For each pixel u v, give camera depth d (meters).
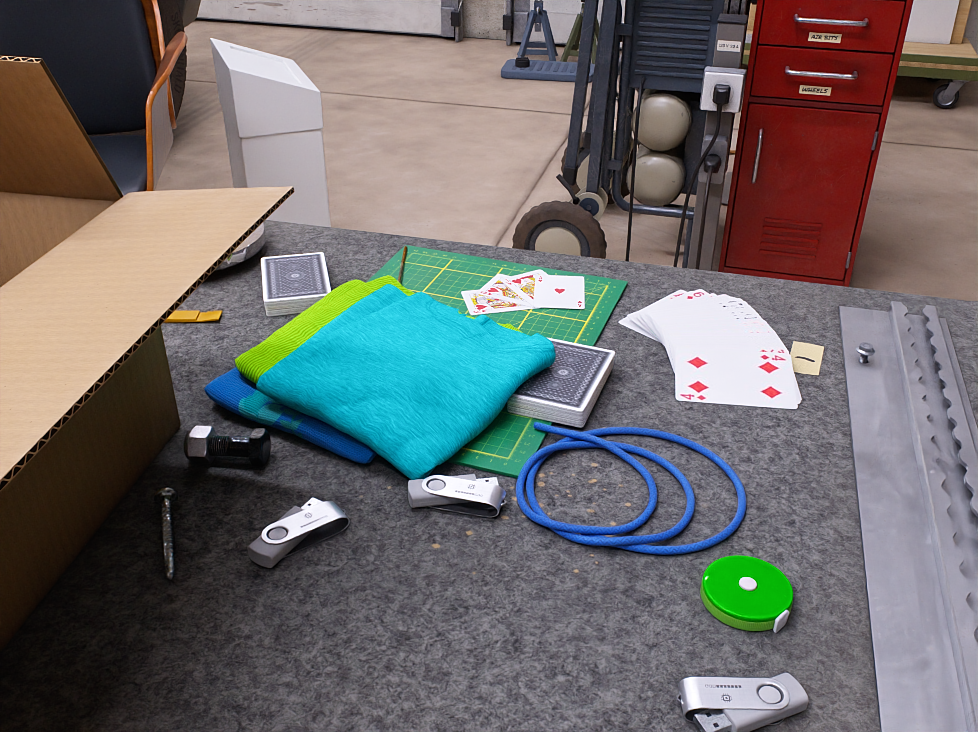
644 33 2.347
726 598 0.527
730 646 0.512
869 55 2.177
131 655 0.505
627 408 0.701
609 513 0.603
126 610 0.532
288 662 0.502
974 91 4.191
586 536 0.575
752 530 0.590
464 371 0.678
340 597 0.541
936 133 3.707
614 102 2.409
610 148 2.470
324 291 0.825
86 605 0.535
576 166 2.569
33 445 0.344
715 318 0.788
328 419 0.640
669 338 0.762
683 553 0.570
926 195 3.169
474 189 3.200
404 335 0.712
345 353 0.691
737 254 2.504
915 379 0.711
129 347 0.401
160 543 0.578
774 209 2.417
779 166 2.359
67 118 0.532
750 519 0.598
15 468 0.335
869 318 0.811
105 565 0.562
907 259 2.755
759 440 0.669
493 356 0.699
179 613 0.530
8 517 0.499
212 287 0.862
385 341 0.705
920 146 3.579
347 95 4.108
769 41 2.220
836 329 0.801
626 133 2.817
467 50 4.766
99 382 0.381
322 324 0.740
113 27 2.089
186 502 0.610
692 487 0.625
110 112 2.162
